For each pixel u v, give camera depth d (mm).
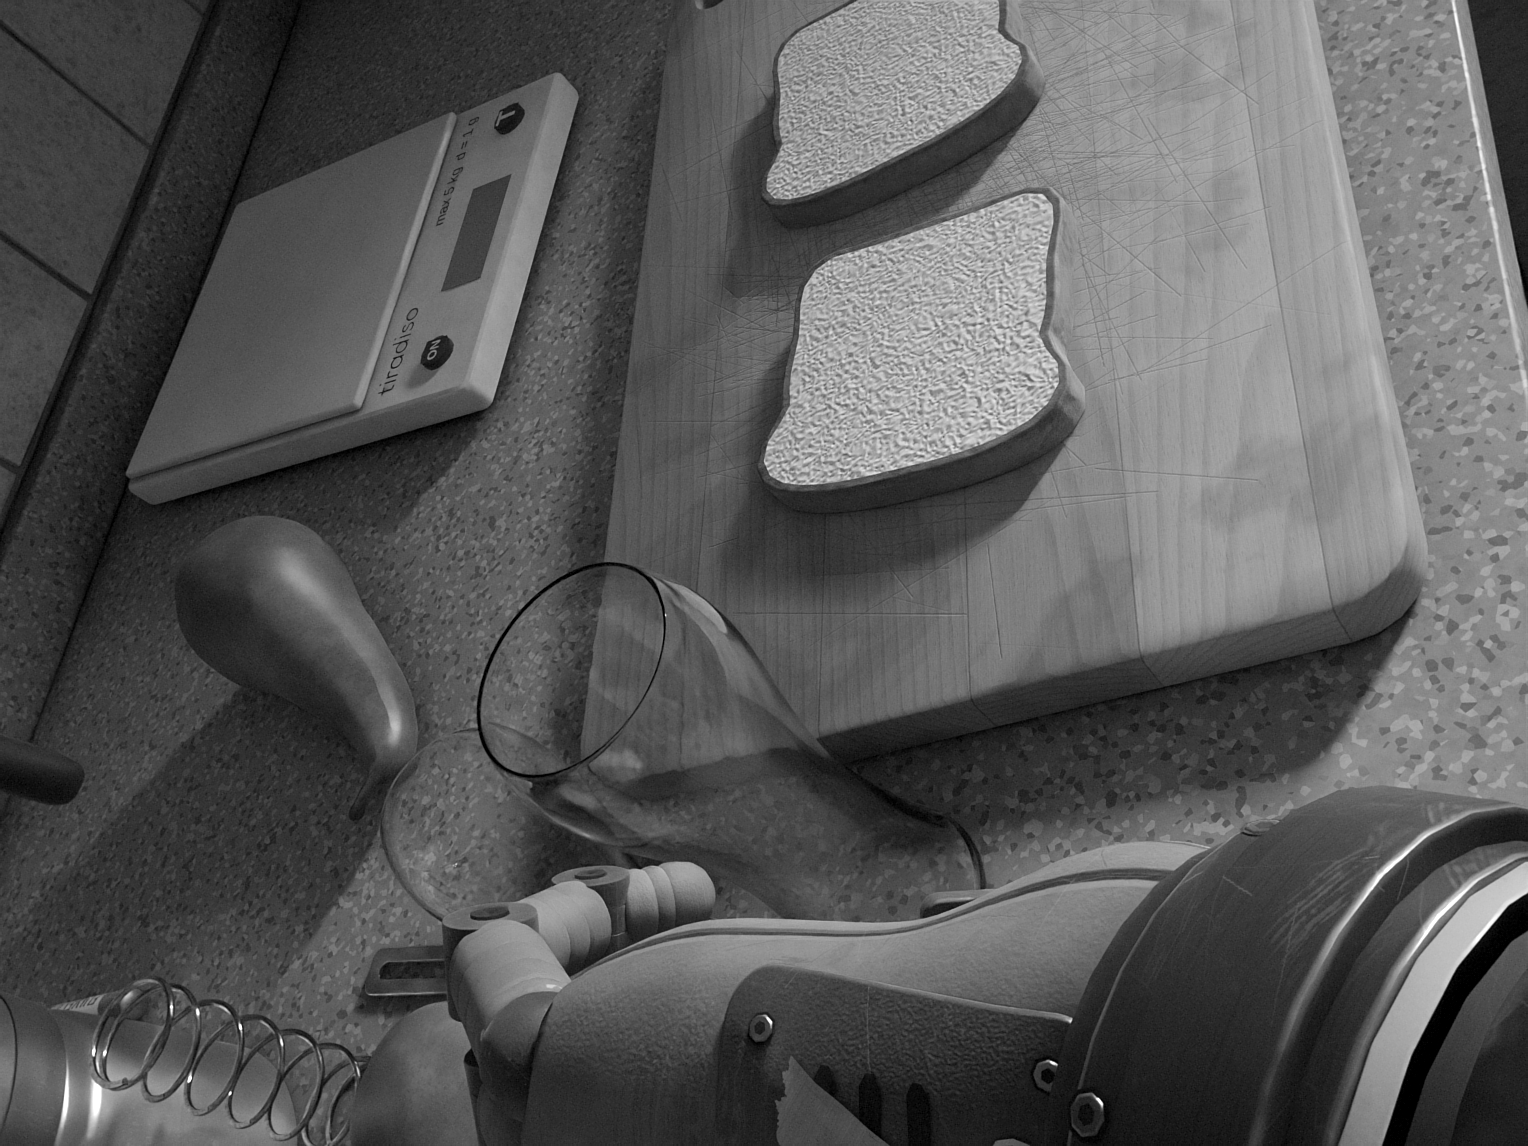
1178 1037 116
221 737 605
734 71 602
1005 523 419
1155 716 387
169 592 681
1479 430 377
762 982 161
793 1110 154
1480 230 405
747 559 467
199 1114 420
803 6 598
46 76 774
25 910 620
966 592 415
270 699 600
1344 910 116
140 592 694
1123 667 380
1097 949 145
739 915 427
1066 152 477
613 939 242
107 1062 441
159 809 604
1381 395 376
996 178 489
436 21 815
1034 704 397
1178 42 474
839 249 515
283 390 662
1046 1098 142
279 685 545
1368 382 379
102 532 732
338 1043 488
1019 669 394
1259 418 391
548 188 657
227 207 843
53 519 713
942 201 498
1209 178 440
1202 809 368
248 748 592
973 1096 145
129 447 755
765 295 525
